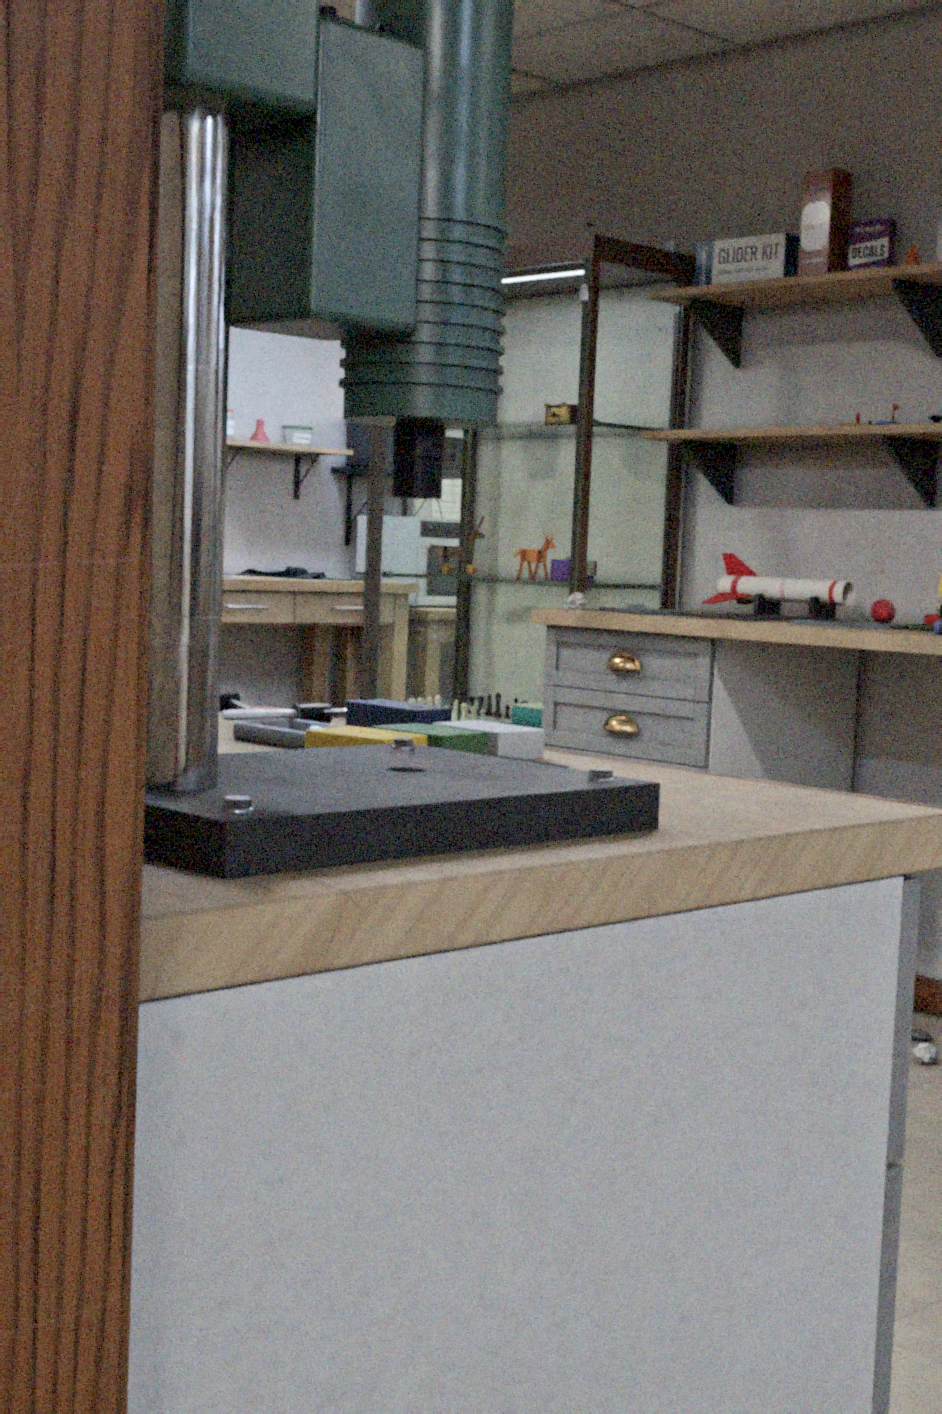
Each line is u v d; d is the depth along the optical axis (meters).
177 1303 0.637
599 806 0.823
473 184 0.810
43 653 0.362
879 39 4.254
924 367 4.191
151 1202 0.625
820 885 0.879
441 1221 0.724
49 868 0.367
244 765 0.851
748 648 4.031
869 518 4.309
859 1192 0.931
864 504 4.318
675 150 4.704
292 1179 0.668
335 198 0.761
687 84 4.669
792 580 4.285
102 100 0.360
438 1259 0.724
